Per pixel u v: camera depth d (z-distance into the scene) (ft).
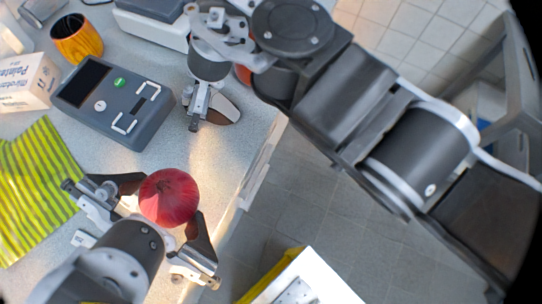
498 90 3.297
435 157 0.538
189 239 0.967
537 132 2.067
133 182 0.945
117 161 1.281
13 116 1.393
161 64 1.530
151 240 0.665
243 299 3.191
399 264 3.741
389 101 0.614
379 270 3.714
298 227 3.980
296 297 2.220
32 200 1.127
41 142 1.288
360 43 4.202
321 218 4.035
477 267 0.443
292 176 4.310
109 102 1.230
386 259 3.776
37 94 1.300
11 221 1.082
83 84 1.272
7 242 1.033
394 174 0.560
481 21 2.891
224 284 3.654
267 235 3.933
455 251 0.518
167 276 1.071
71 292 0.401
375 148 0.636
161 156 1.292
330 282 2.296
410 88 0.601
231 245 3.873
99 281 0.535
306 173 4.332
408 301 3.521
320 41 0.590
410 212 0.565
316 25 0.607
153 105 1.223
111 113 1.205
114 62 1.542
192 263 0.799
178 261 0.771
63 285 0.401
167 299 1.033
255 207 4.103
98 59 1.348
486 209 0.485
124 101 1.232
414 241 3.874
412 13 3.337
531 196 0.408
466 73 3.416
